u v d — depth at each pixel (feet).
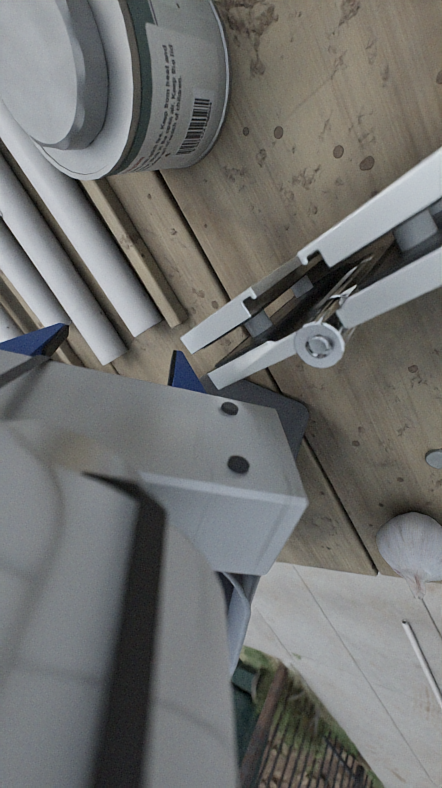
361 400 0.739
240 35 0.512
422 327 0.599
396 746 8.098
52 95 0.417
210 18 0.493
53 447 0.220
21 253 1.019
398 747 8.069
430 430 0.694
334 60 0.474
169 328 0.918
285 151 0.561
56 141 0.450
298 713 9.122
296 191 0.584
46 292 1.043
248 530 0.313
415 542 0.735
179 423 0.344
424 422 0.692
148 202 0.743
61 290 0.934
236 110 0.565
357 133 0.502
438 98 0.444
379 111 0.478
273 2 0.475
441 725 6.458
